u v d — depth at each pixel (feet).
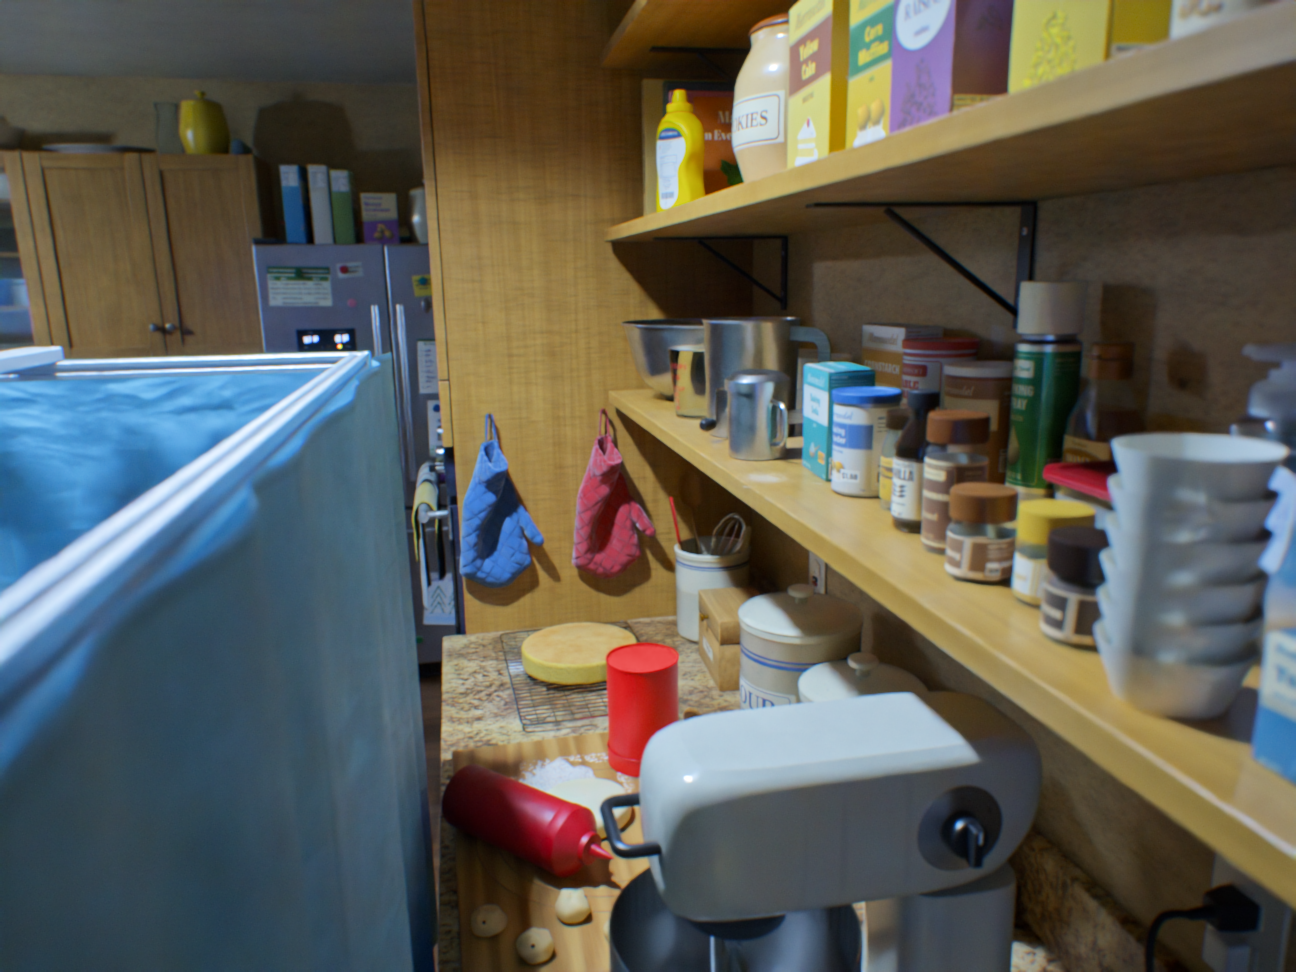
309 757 1.563
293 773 1.498
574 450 6.083
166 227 12.102
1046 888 3.225
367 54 11.553
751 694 4.367
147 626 0.854
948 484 2.301
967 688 3.777
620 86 5.658
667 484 6.260
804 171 2.523
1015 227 3.267
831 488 3.118
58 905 0.600
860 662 3.785
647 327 5.110
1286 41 1.083
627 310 5.956
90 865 0.654
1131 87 1.324
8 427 3.576
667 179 4.836
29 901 0.563
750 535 6.460
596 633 5.646
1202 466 1.367
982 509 2.086
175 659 0.904
